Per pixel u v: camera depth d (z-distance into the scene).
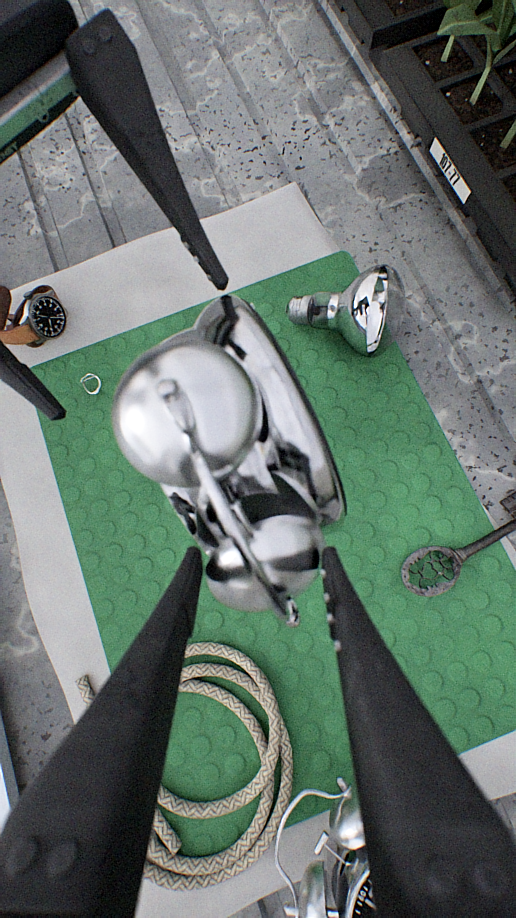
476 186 0.355
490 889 0.058
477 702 0.319
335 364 0.385
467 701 0.319
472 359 0.384
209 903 0.302
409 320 0.396
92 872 0.062
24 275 0.428
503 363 0.382
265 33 0.485
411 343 0.390
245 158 0.447
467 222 0.416
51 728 0.333
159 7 0.503
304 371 0.385
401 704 0.084
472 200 0.358
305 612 0.339
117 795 0.071
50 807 0.069
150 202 0.440
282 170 0.450
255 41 0.483
